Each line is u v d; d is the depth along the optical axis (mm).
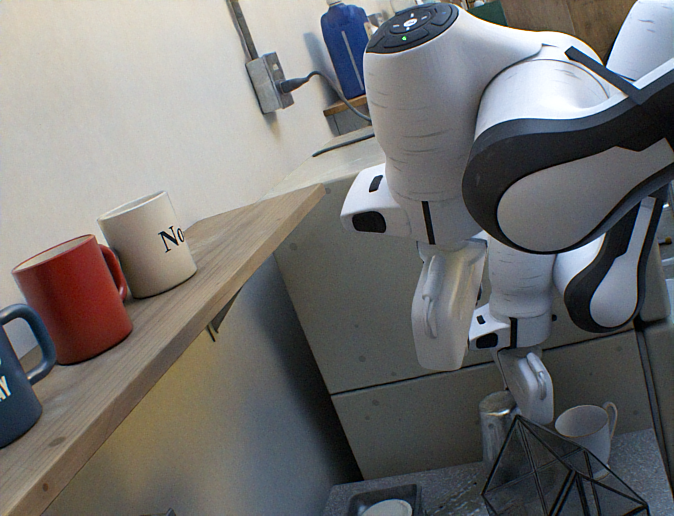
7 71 773
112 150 944
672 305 3057
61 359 606
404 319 1167
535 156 403
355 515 1160
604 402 1144
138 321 667
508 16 8933
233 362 1118
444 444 1239
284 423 1231
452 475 1190
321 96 1931
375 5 3056
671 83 366
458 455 1241
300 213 936
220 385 1062
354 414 1256
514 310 940
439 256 576
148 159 1026
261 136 1458
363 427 1262
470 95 491
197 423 976
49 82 844
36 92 816
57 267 578
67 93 874
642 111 376
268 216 940
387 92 486
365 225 597
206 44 1310
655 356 1096
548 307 949
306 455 1281
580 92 442
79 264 589
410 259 1127
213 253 840
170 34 1181
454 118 493
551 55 468
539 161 403
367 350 1203
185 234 1036
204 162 1192
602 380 1131
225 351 1103
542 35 486
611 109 389
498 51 472
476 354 1162
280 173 1507
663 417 1133
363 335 1194
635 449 1075
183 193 1100
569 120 403
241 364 1141
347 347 1209
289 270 1180
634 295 837
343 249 1146
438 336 571
